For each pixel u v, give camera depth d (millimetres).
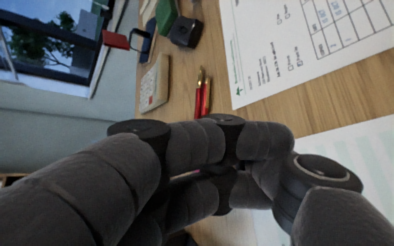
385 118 126
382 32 132
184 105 356
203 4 347
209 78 290
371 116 132
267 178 80
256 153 82
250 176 93
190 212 77
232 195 89
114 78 1459
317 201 53
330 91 156
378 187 124
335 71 155
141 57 607
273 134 80
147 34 524
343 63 150
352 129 140
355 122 139
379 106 129
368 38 139
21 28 1082
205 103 285
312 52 172
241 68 244
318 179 61
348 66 148
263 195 88
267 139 80
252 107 222
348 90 146
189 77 354
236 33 261
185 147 66
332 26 160
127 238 55
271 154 81
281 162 78
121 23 965
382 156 124
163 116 429
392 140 121
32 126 1900
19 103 1728
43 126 1956
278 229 176
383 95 128
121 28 996
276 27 207
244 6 254
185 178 87
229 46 270
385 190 121
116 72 1384
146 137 57
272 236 180
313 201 53
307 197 56
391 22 128
